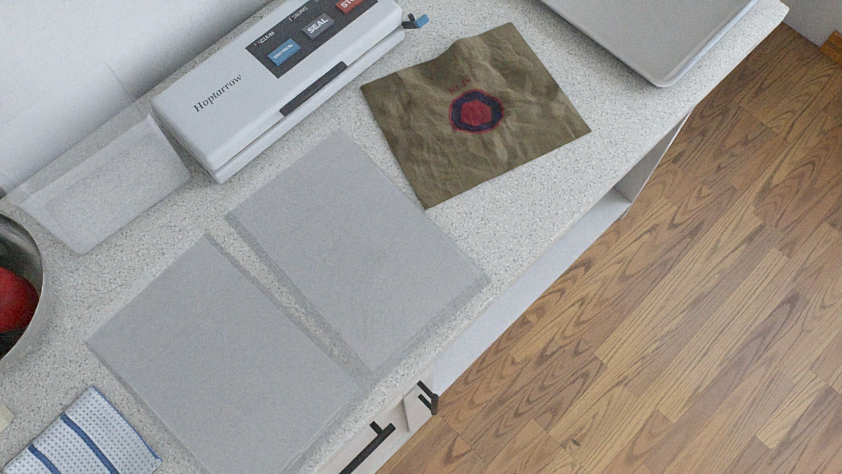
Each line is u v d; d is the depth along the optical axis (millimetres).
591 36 1097
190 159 1045
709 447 1760
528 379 1826
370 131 1061
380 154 1046
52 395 915
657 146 1631
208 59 1021
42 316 874
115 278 975
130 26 1003
